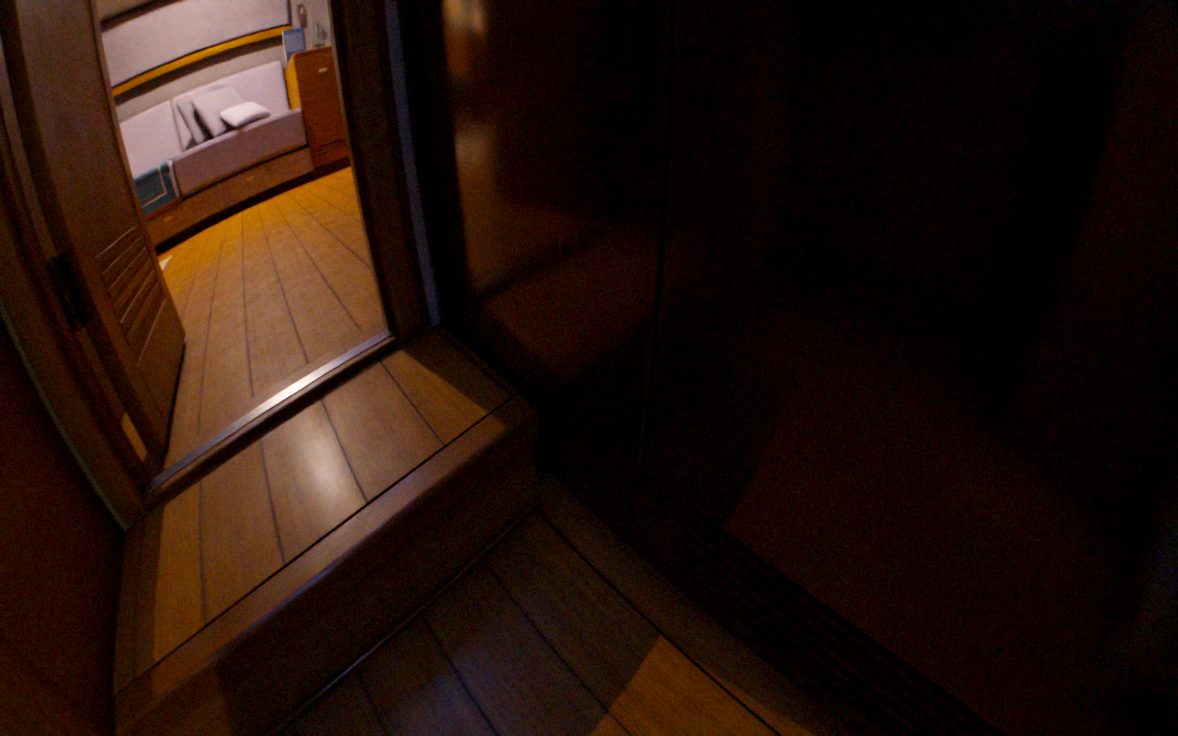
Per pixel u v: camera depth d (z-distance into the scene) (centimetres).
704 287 27.4
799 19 15.5
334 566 34.9
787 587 35.4
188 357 66.4
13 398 17.0
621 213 30.7
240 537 36.1
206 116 178.3
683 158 24.7
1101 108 5.1
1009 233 10.9
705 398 30.9
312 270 95.4
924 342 16.3
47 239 31.4
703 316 28.4
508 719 39.6
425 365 60.2
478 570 54.5
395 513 39.8
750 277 24.2
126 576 29.2
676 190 26.2
